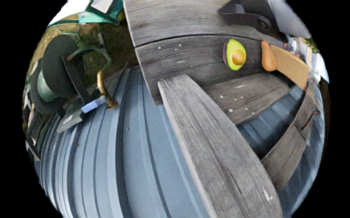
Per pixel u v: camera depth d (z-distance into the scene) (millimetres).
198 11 133
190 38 175
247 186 60
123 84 558
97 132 337
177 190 183
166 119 335
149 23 133
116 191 159
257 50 227
